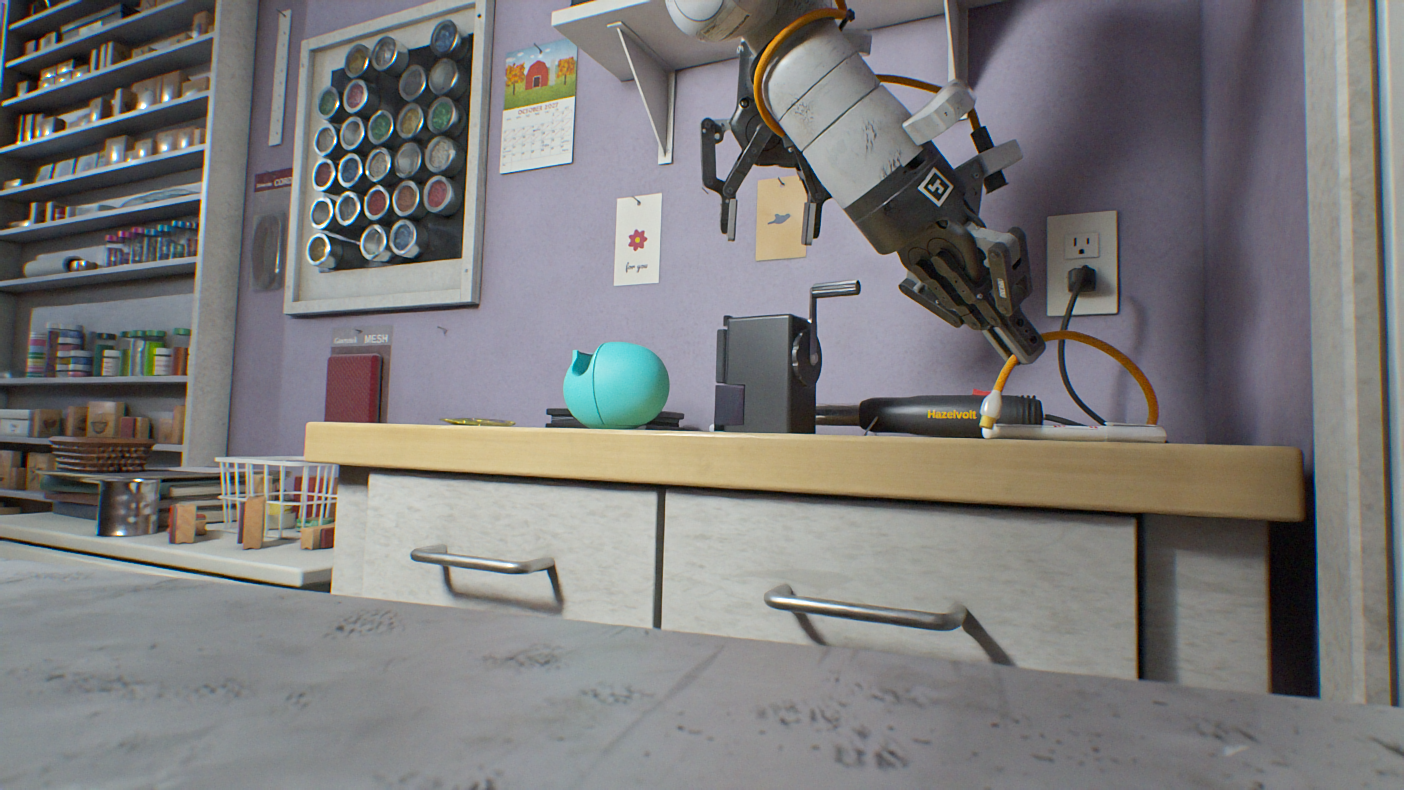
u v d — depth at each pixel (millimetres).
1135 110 841
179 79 1590
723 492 534
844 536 494
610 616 566
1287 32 471
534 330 1183
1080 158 862
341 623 217
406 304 1274
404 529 663
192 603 236
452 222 1258
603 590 570
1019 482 440
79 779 118
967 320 571
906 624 436
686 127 1090
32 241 1870
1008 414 718
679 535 546
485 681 170
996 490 445
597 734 142
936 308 591
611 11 954
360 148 1337
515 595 605
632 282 1109
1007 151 552
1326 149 348
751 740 141
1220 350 705
